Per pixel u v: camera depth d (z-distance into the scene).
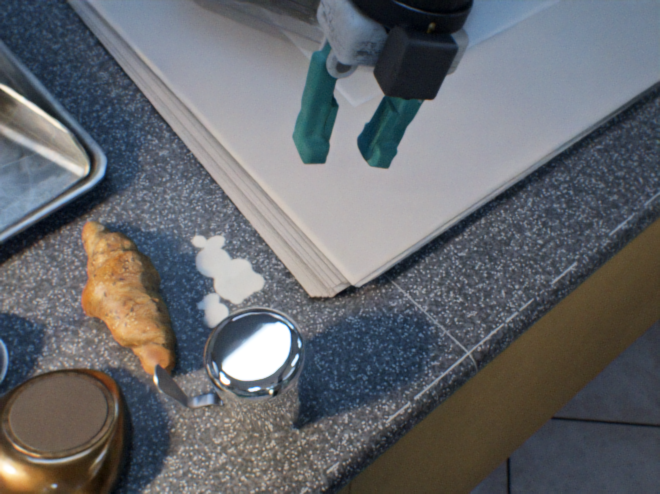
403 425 0.746
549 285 0.812
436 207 0.834
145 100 0.923
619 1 0.985
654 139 0.903
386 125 0.551
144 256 0.782
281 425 0.718
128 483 0.708
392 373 0.762
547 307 0.812
